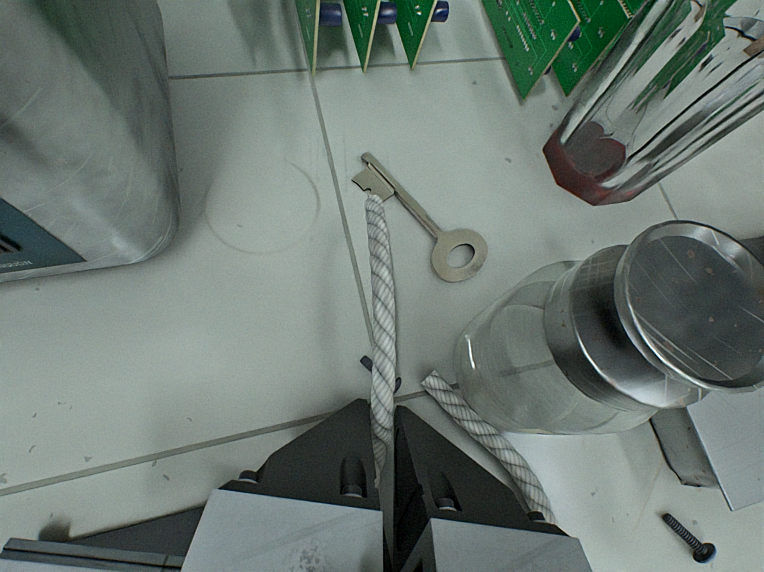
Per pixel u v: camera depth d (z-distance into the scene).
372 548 0.091
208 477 0.162
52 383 0.165
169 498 0.158
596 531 0.176
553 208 0.229
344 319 0.191
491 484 0.124
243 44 0.236
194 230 0.195
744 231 0.243
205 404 0.170
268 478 0.104
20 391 0.162
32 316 0.172
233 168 0.209
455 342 0.195
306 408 0.176
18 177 0.110
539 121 0.249
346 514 0.097
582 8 0.226
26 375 0.165
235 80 0.227
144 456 0.161
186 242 0.192
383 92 0.239
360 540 0.092
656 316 0.095
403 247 0.208
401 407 0.164
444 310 0.200
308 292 0.193
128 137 0.129
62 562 0.088
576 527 0.175
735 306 0.099
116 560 0.091
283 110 0.225
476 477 0.126
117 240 0.150
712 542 0.181
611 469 0.185
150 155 0.148
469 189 0.225
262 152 0.214
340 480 0.113
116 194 0.132
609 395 0.109
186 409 0.169
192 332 0.179
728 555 0.180
